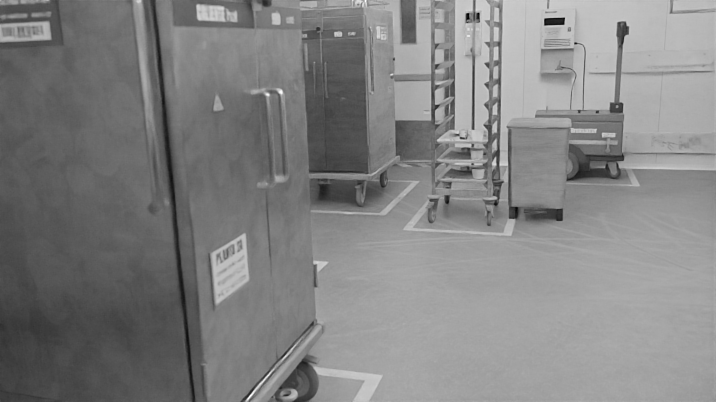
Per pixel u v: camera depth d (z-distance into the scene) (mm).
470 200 4858
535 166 4172
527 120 4273
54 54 1418
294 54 1913
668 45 5536
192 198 1414
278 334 1883
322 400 2186
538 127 4081
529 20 5824
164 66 1345
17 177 1529
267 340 1813
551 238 3867
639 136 5752
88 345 1584
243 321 1669
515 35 5889
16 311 1630
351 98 4579
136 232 1462
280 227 1867
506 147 6125
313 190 5382
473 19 4468
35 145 1491
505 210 4539
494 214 4444
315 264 2134
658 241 3741
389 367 2393
